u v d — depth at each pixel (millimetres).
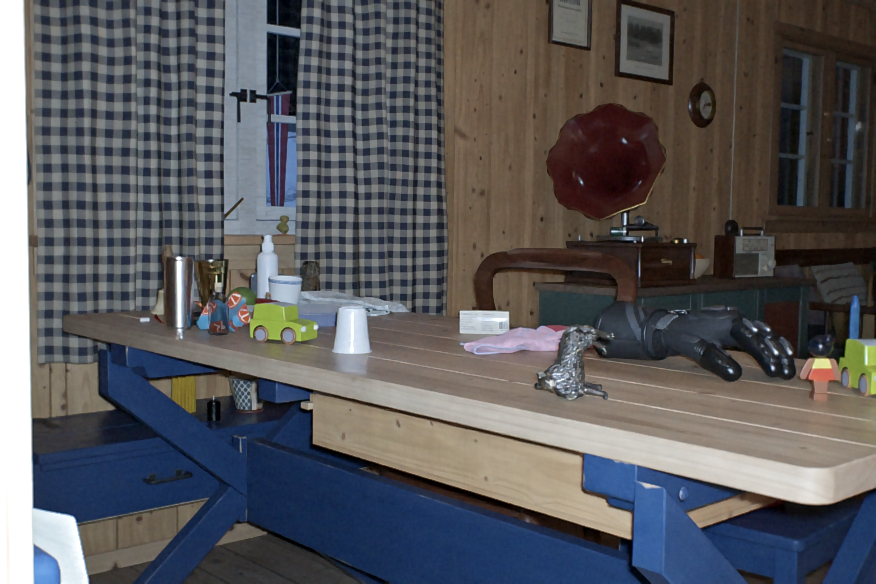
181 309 2011
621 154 3843
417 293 3344
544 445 1438
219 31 2764
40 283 2538
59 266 2556
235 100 3045
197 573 2780
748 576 2817
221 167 2821
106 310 2617
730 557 1805
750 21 4767
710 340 1517
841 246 5523
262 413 2728
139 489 2424
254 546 3013
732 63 4689
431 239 3336
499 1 3661
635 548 1122
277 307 1842
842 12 5349
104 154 2588
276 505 2284
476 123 3623
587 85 4015
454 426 1577
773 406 1280
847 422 1184
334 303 2447
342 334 1722
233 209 2968
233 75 3035
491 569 1776
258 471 2335
